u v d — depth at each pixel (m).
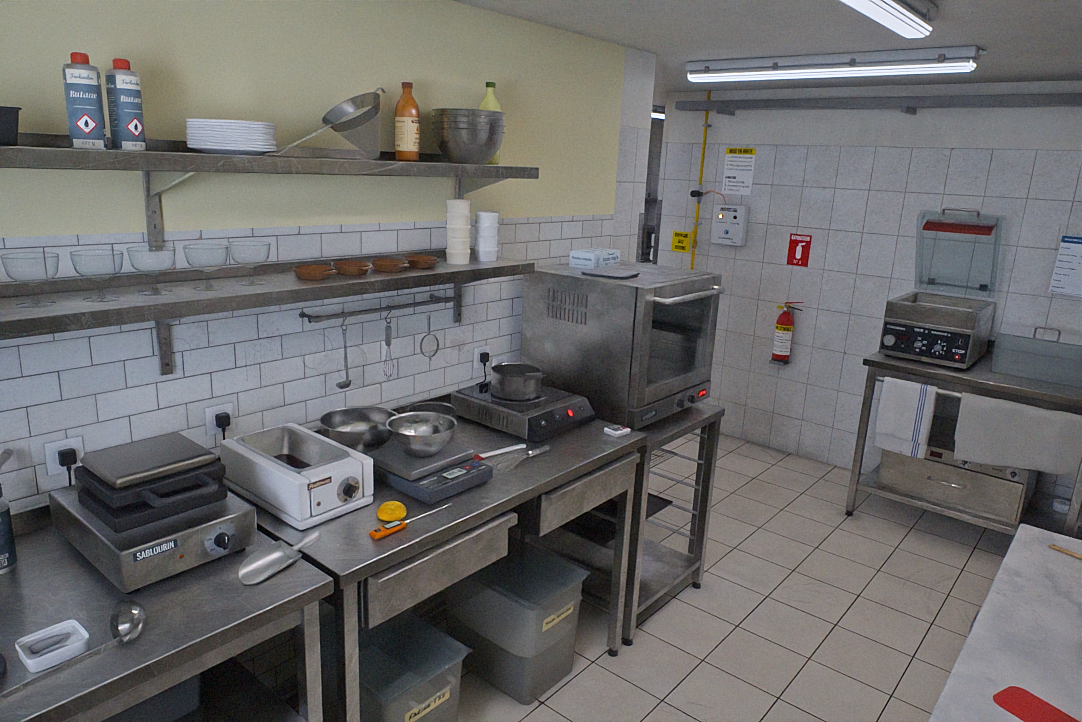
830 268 4.614
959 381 3.602
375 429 2.420
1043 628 1.576
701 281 2.885
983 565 3.626
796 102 4.378
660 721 2.507
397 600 1.826
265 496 1.918
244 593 1.573
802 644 2.952
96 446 1.894
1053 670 1.441
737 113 4.835
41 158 1.443
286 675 2.509
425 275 2.263
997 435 3.454
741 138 4.845
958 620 3.161
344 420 2.401
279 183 2.138
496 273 2.505
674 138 5.156
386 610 1.803
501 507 2.060
